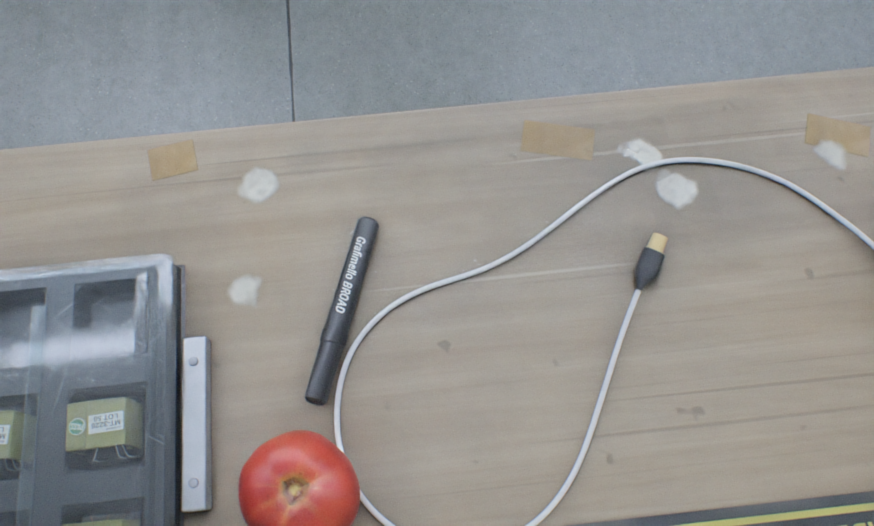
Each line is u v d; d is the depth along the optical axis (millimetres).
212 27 1485
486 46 1468
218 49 1468
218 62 1458
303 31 1481
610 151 495
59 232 477
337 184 487
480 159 493
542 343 451
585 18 1489
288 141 498
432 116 504
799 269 467
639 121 502
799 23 1483
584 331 454
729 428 434
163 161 493
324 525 367
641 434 433
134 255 472
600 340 452
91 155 495
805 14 1490
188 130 1408
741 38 1472
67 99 1431
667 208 481
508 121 503
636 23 1485
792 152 494
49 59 1462
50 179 490
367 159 493
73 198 485
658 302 460
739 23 1484
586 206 481
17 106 1427
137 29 1484
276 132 501
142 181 489
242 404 440
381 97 1430
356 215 480
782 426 434
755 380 443
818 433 433
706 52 1461
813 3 1499
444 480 425
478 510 419
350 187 487
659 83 1438
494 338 452
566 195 484
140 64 1457
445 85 1438
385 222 478
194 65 1456
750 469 426
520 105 507
